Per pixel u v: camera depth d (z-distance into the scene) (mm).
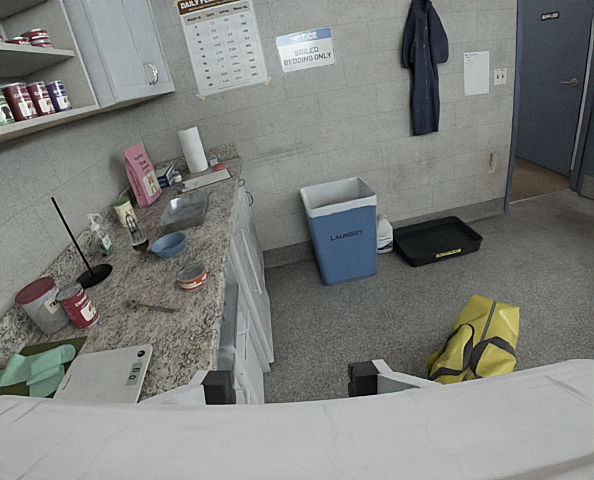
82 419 67
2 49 611
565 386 65
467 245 2138
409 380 100
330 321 1920
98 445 57
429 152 2250
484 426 56
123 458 54
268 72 1892
